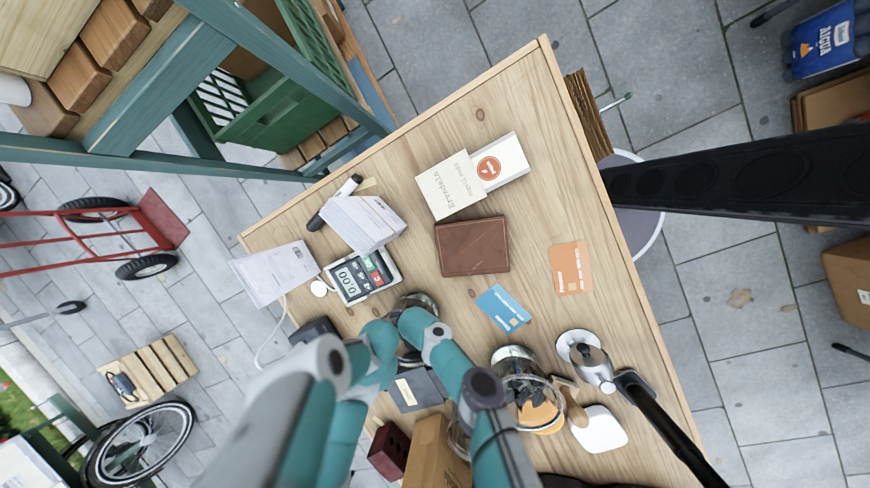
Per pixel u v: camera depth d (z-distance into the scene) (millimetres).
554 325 318
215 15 199
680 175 342
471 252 295
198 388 1719
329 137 552
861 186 183
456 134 279
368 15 907
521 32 832
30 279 1760
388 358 75
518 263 305
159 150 1246
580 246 285
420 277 336
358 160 309
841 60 625
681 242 907
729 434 1067
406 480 324
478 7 837
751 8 713
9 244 943
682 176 338
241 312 1440
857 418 951
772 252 861
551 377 329
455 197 234
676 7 744
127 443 1679
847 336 885
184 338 1603
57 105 230
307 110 461
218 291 1431
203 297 1468
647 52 784
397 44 913
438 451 335
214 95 460
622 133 853
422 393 327
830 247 826
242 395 1646
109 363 1382
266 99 387
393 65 936
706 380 1024
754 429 1040
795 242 841
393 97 966
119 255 1171
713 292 931
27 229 1616
